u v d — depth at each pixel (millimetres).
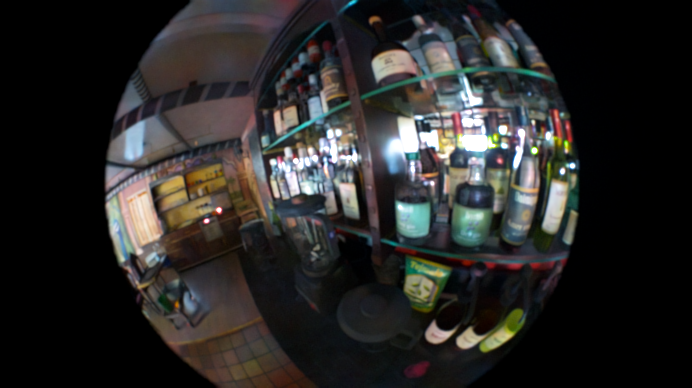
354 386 101
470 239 200
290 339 283
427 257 504
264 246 842
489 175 229
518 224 124
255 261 757
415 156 286
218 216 2096
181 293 652
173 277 1030
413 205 282
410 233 301
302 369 163
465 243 209
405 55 204
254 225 939
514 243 128
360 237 681
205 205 2045
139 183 790
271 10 287
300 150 598
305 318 384
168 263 757
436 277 294
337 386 103
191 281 1182
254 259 778
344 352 237
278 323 349
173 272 1159
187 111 774
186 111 761
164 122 536
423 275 325
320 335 309
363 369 164
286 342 267
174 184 1621
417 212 282
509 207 154
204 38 218
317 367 177
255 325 847
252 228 928
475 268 138
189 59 274
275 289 536
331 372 159
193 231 1668
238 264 1915
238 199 2813
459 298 152
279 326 335
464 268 360
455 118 263
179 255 1320
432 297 296
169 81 275
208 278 1408
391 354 200
